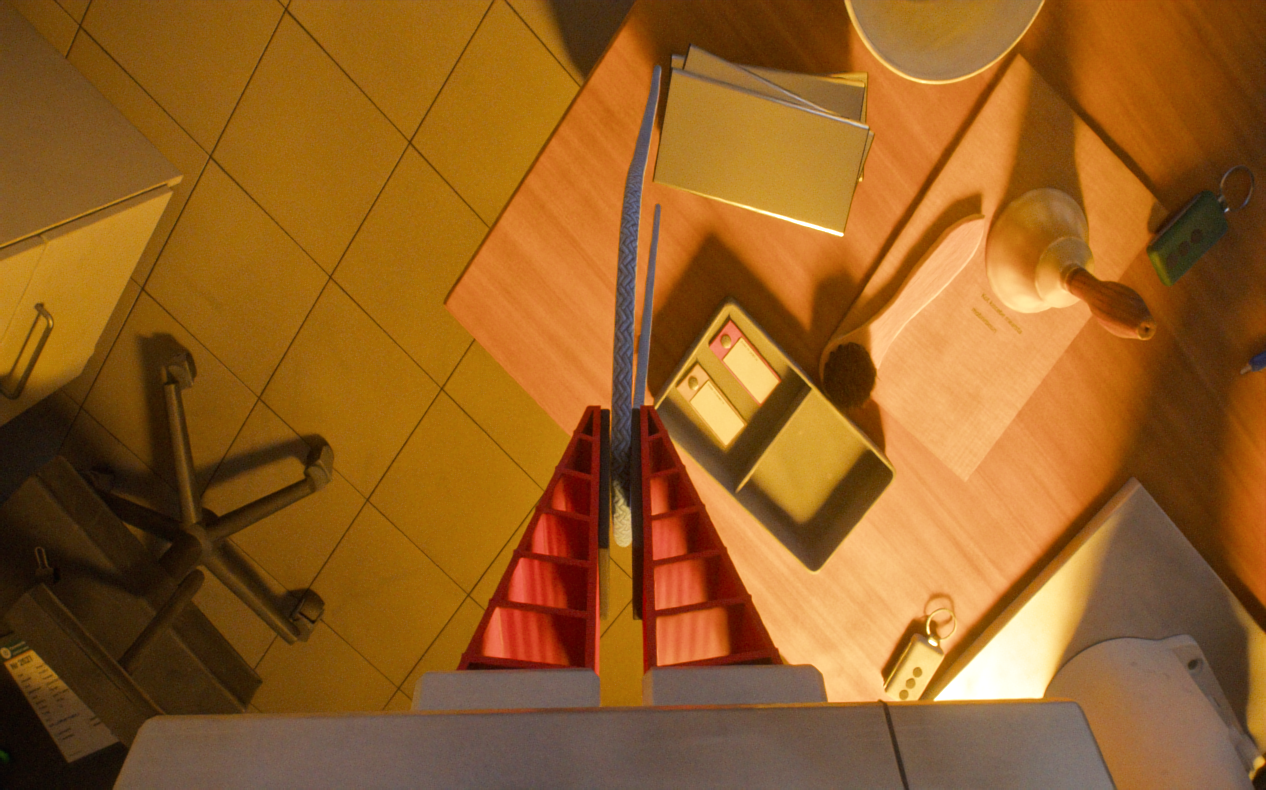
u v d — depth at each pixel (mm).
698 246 650
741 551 732
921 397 677
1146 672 700
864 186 631
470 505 1818
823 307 661
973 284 647
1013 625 728
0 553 1274
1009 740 94
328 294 1683
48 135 1396
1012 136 612
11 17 1513
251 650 1959
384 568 1876
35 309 1335
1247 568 717
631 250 166
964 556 724
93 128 1497
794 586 741
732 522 723
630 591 1868
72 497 1272
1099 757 93
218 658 1355
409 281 1668
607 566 146
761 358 670
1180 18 587
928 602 740
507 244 656
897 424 689
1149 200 622
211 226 1650
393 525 1842
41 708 1357
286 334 1713
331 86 1558
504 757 92
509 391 1732
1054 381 672
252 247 1659
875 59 603
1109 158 614
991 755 93
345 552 1868
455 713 96
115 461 1821
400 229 1636
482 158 1587
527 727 94
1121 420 680
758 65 608
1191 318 652
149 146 1591
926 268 636
